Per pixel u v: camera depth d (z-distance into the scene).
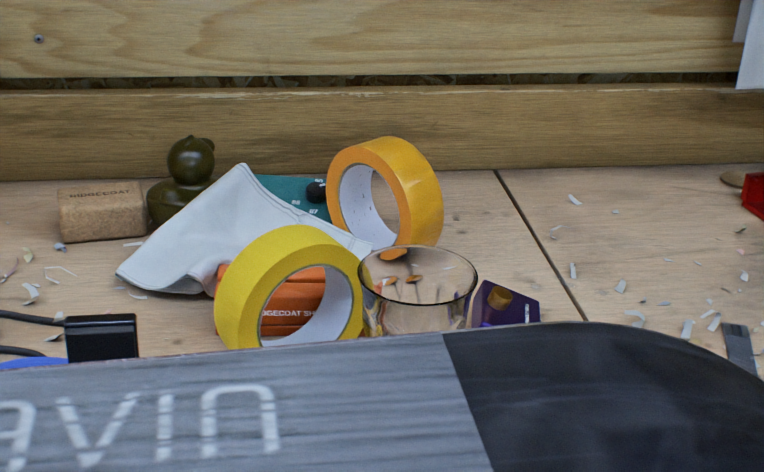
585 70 1.110
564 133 1.119
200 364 0.481
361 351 0.495
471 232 0.995
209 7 1.014
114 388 0.462
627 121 1.125
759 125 1.154
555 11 1.073
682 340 0.539
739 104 1.137
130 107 1.028
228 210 0.934
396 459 0.427
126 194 0.950
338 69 1.065
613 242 0.991
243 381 0.471
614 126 1.125
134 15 1.005
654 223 1.031
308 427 0.443
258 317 0.721
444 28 1.062
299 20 1.034
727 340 0.841
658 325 0.864
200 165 0.938
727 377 0.521
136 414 0.447
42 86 1.045
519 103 1.094
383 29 1.052
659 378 0.492
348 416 0.451
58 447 0.426
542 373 0.483
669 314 0.881
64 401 0.453
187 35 1.023
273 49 1.044
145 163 1.058
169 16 1.011
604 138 1.130
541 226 1.013
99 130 1.034
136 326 0.542
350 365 0.484
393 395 0.465
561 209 1.049
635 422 0.455
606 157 1.142
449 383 0.474
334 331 0.778
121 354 0.539
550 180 1.110
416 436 0.440
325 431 0.441
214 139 1.058
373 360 0.488
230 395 0.461
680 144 1.149
